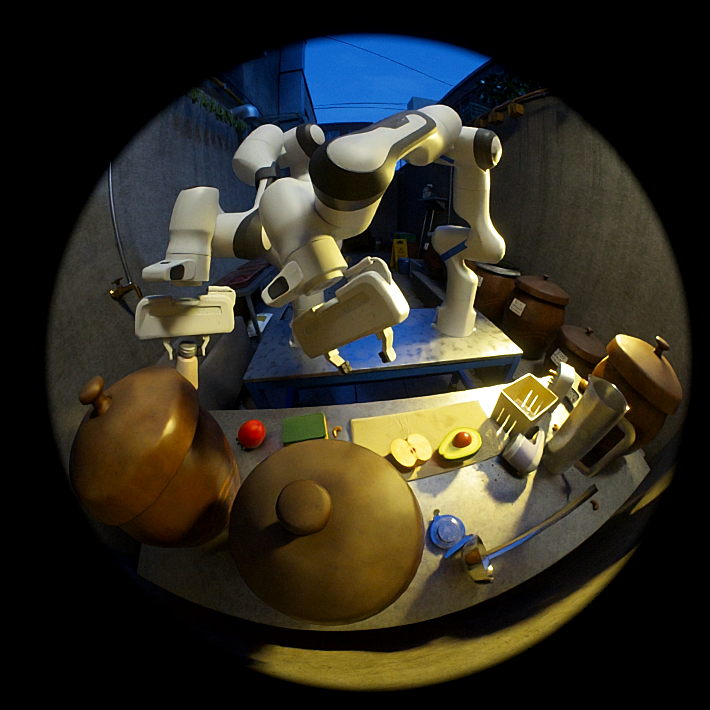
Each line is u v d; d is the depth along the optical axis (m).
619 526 0.188
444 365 0.673
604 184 0.509
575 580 0.131
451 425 0.454
